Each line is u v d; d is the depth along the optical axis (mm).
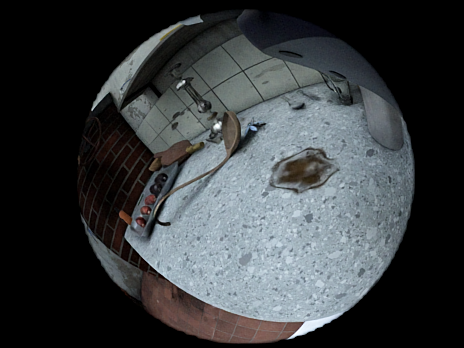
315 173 191
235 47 342
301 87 426
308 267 118
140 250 328
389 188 100
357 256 90
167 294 1111
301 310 81
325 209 151
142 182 768
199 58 394
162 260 243
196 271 185
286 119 329
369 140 157
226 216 234
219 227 226
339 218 132
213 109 573
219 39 319
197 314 791
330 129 225
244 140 371
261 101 512
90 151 389
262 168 262
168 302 996
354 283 68
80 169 277
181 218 304
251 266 154
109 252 1147
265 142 311
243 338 418
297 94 402
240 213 222
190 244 234
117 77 355
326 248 120
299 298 95
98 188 452
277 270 134
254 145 328
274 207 196
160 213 389
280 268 134
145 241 342
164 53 274
